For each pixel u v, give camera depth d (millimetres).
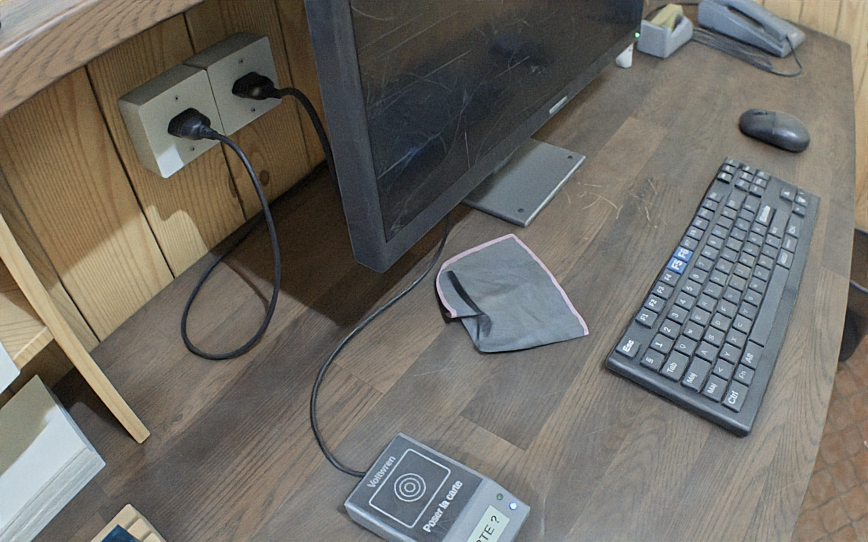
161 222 533
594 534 357
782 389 419
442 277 539
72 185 431
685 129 712
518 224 586
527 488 387
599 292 515
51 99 381
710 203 567
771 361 423
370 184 358
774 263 503
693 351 438
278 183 652
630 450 400
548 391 445
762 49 915
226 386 467
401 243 414
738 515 349
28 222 404
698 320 457
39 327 323
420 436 425
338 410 446
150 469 409
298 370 476
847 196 597
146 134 431
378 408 445
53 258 438
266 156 620
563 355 469
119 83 432
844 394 1208
